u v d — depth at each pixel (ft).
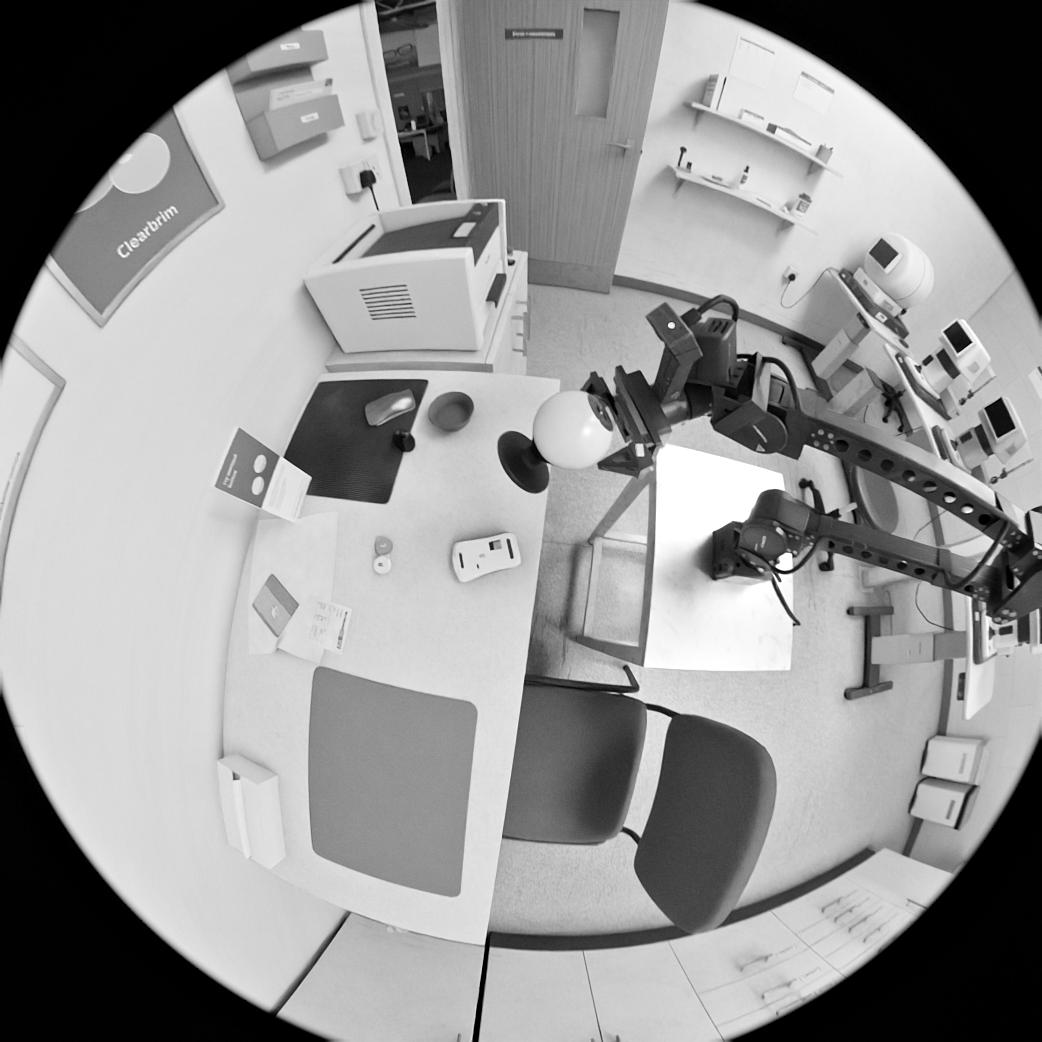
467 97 2.045
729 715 3.456
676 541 1.736
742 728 3.383
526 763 2.082
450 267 1.467
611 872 2.746
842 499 4.494
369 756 1.325
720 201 3.442
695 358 0.751
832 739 3.171
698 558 1.706
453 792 1.286
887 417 5.133
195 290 0.824
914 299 2.162
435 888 1.060
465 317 1.841
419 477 1.817
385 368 2.235
